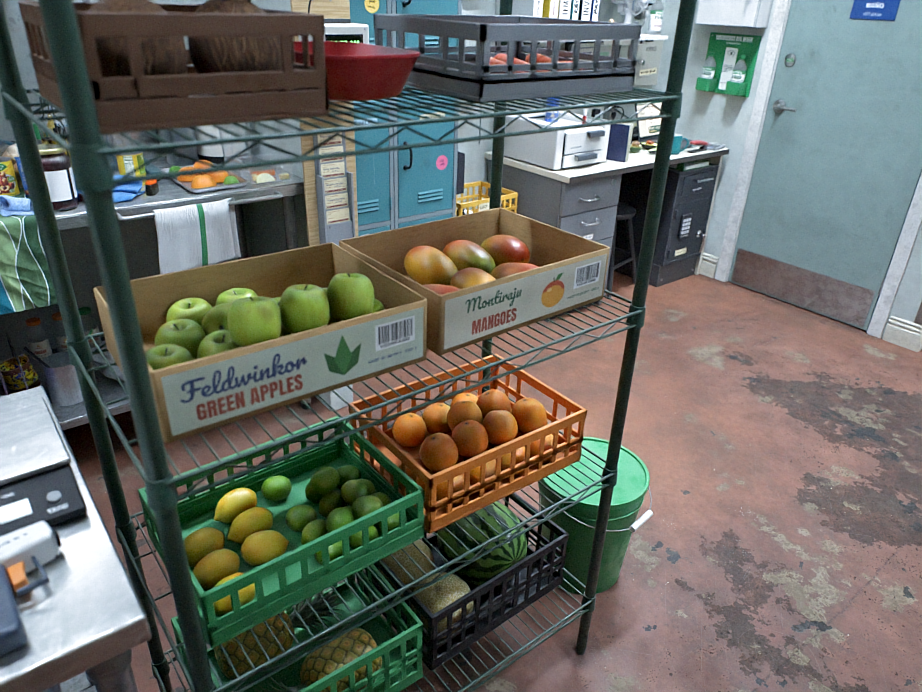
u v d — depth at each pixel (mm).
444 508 1327
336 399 2662
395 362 1038
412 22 1048
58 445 930
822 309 3622
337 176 2261
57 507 865
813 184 3491
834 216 3451
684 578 1964
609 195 3340
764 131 3619
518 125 3243
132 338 709
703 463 2453
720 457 2488
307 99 803
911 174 3133
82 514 887
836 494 2322
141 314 1084
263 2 2214
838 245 3472
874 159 3238
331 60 878
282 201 2300
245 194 2153
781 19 3391
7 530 830
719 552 2061
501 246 1372
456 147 2776
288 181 2256
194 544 1152
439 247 1409
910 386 2998
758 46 3519
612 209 3395
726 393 2894
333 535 1110
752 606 1882
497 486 1341
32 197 976
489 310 1123
